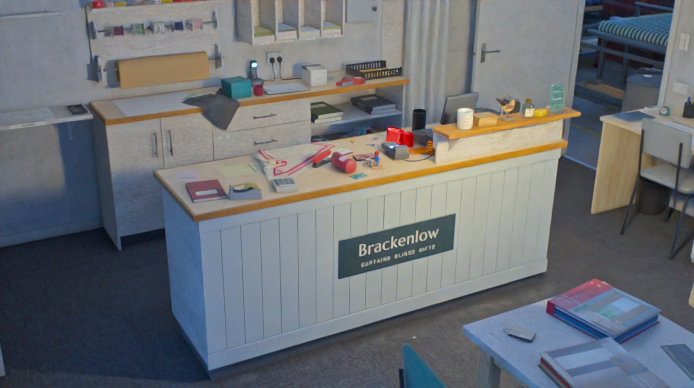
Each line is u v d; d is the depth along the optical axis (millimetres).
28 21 4805
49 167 5169
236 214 3595
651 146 5125
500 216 4448
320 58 5876
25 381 3862
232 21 5441
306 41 5771
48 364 3994
